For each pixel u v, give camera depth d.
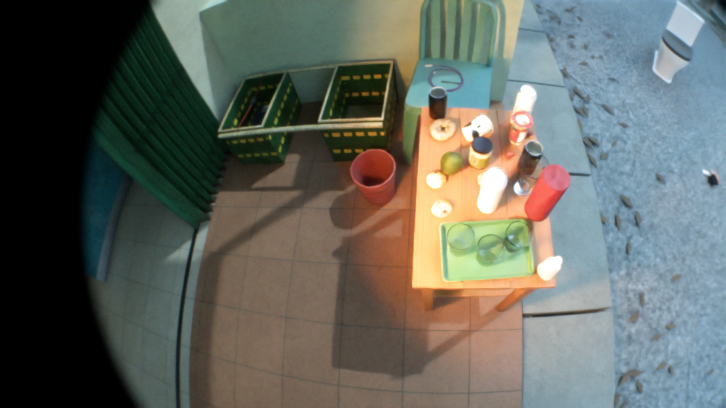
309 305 1.471
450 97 1.439
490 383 1.325
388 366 1.360
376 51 1.665
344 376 1.332
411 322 1.449
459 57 1.542
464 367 1.360
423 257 0.938
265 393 1.264
